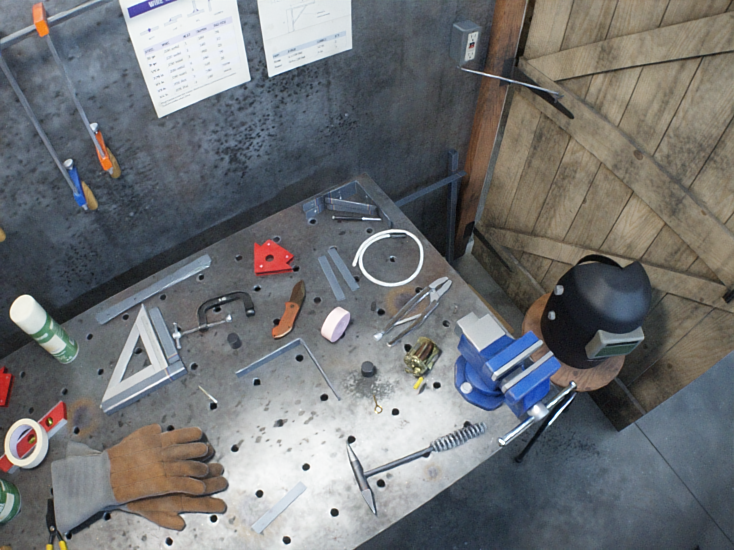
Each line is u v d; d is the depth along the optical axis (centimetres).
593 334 106.6
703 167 98.4
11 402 90.1
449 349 99.7
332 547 77.7
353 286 107.9
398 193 164.2
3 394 89.4
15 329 105.7
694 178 102.3
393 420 91.3
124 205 103.0
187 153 103.8
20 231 88.9
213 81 93.4
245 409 92.1
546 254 169.5
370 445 88.5
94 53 73.7
